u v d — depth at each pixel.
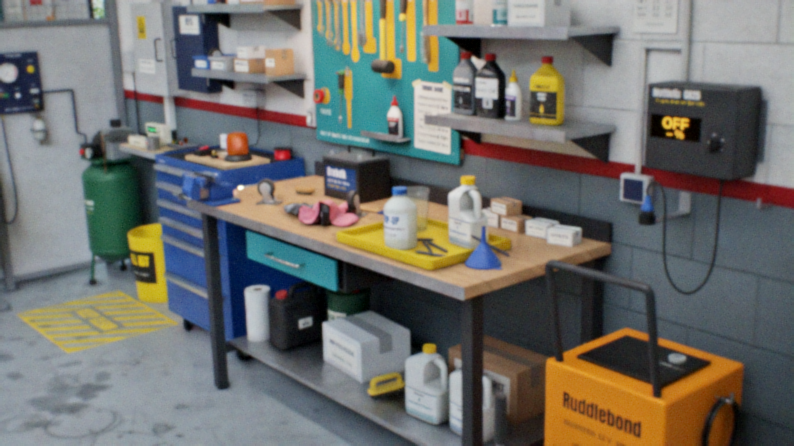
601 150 3.025
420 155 3.750
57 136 5.731
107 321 5.098
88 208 5.650
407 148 3.805
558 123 3.021
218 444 3.666
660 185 2.682
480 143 3.509
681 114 2.670
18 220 5.666
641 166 2.964
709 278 2.843
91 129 5.864
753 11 2.583
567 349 3.352
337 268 3.269
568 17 2.993
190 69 4.993
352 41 3.964
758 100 2.594
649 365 2.657
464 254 2.911
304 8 4.246
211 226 3.983
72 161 5.820
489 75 3.196
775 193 2.627
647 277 3.022
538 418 3.313
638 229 3.016
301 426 3.802
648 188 2.718
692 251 2.873
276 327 4.000
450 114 3.374
